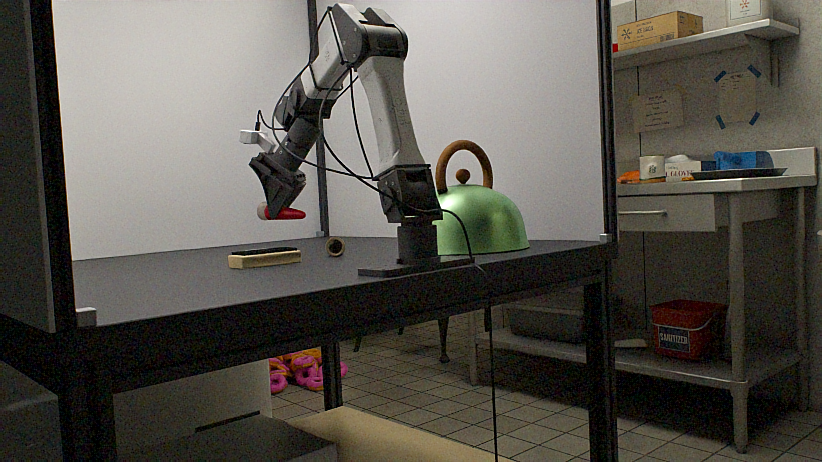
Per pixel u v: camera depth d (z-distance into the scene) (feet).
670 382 9.704
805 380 8.171
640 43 8.846
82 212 5.369
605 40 4.411
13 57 2.237
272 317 2.721
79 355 2.226
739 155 7.559
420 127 5.835
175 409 6.668
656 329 8.328
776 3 8.304
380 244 5.379
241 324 2.627
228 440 4.322
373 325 3.123
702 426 7.912
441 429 8.259
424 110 5.783
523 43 4.972
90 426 2.311
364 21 3.617
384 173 3.472
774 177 7.254
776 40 8.304
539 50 4.873
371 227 6.425
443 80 5.593
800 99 8.180
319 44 6.820
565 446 7.517
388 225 6.241
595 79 4.558
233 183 6.263
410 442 5.794
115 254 5.543
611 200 4.466
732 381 7.057
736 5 7.963
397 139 3.473
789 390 8.519
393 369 11.220
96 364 2.293
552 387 9.755
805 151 8.103
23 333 2.494
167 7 5.832
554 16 4.759
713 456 7.041
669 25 8.517
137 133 5.661
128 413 6.371
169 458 4.065
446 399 9.446
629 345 8.723
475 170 5.407
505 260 3.721
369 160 6.374
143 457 4.103
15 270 2.431
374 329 3.127
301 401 9.701
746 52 8.611
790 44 8.219
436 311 3.402
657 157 7.571
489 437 7.910
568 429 8.038
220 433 4.461
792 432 7.586
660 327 8.274
